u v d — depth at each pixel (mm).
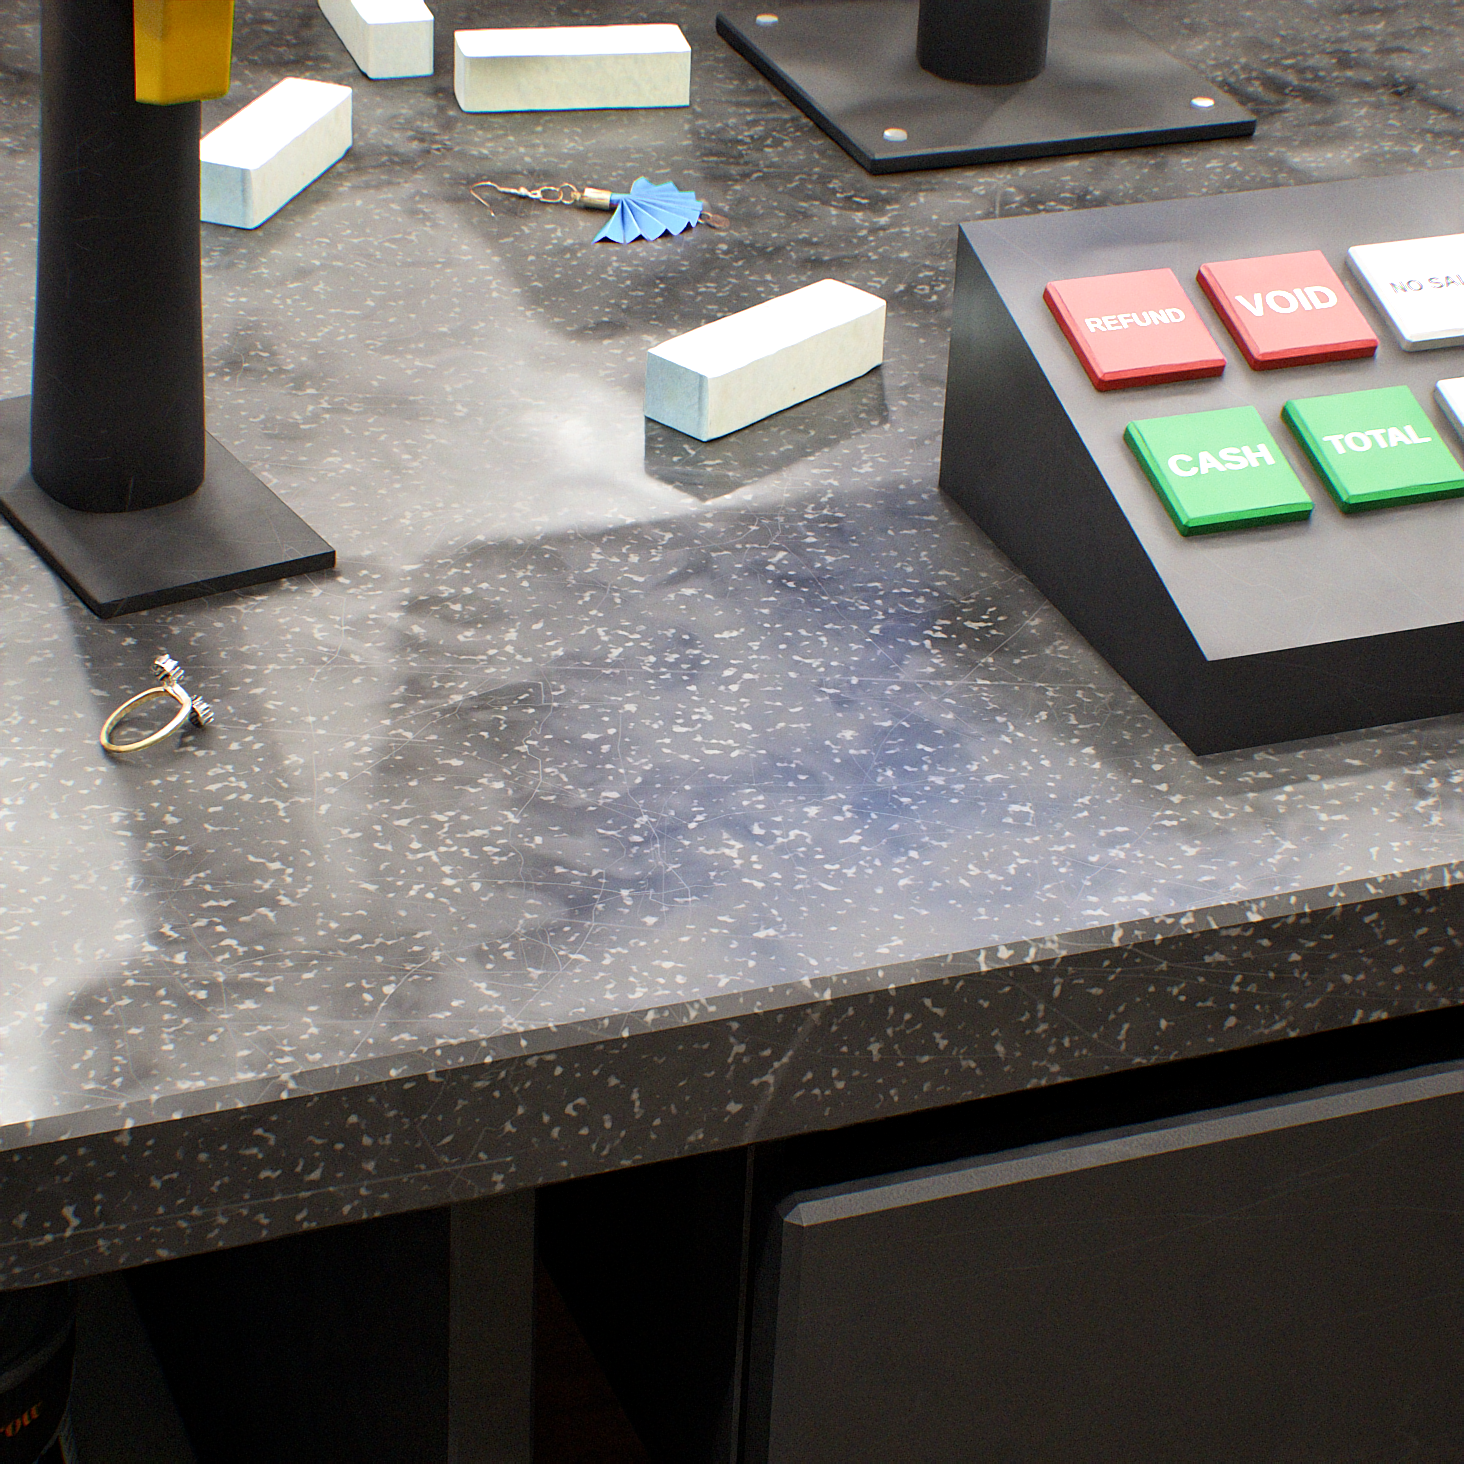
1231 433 818
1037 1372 773
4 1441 879
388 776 764
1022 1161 748
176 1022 687
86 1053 677
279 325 951
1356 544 806
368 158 1050
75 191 810
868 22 1146
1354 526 810
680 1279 798
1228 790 774
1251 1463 810
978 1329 761
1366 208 886
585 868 738
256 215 1001
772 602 836
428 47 1103
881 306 936
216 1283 964
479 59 1076
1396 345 853
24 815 745
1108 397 826
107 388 832
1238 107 1098
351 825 748
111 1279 1078
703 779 769
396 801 756
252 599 826
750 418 912
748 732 786
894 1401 762
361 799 756
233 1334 953
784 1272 738
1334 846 757
